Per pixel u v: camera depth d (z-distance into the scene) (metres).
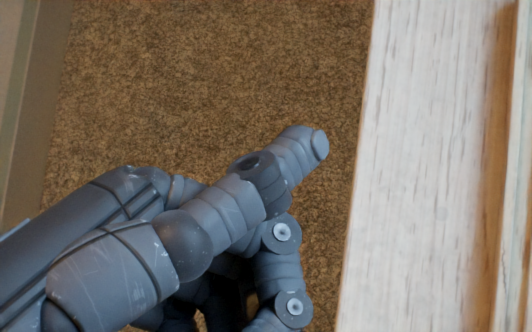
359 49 1.155
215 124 1.135
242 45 1.159
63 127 1.137
